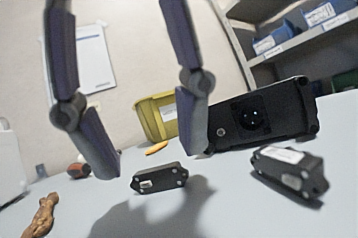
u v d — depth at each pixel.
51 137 0.314
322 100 0.132
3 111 0.237
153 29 0.519
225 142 0.112
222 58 0.678
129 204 0.073
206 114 0.063
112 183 0.120
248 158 0.085
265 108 0.088
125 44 0.458
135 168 0.153
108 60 0.422
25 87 0.282
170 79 0.525
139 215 0.060
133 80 0.459
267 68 0.901
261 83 0.821
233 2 0.582
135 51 0.473
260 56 0.590
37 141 0.290
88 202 0.086
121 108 0.429
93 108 0.054
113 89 0.424
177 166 0.078
